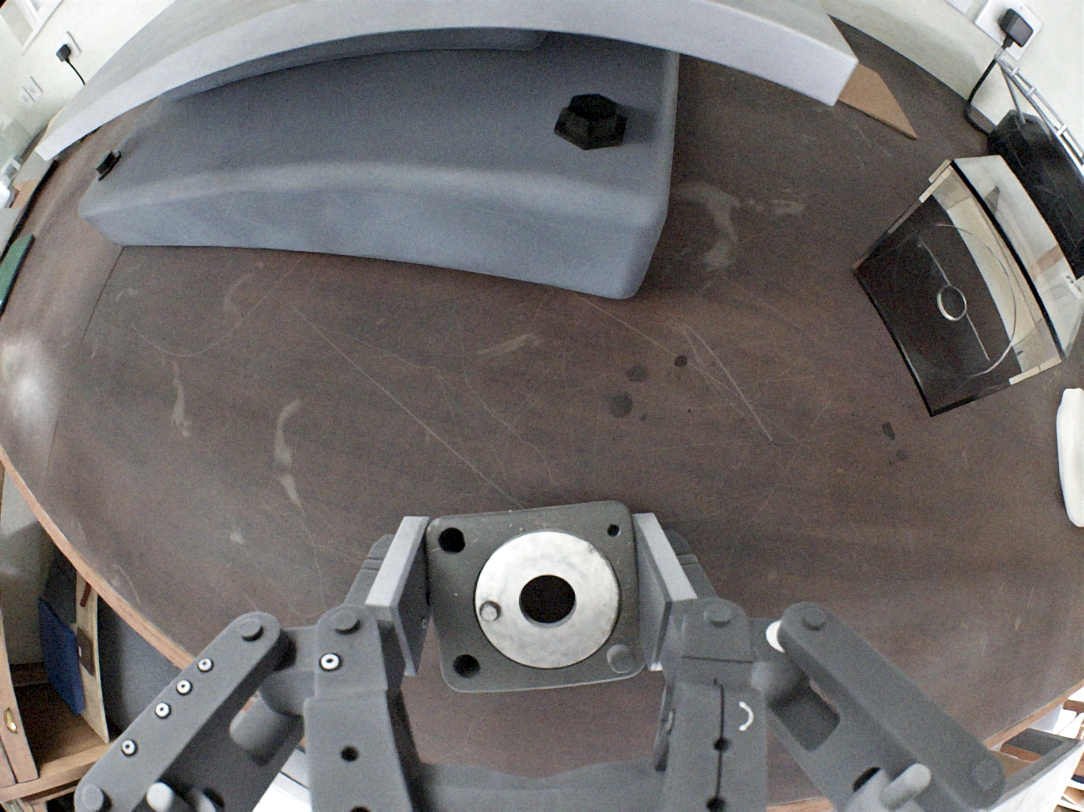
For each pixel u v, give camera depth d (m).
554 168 0.098
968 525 0.120
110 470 0.124
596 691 0.110
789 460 0.129
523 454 0.130
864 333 0.142
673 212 0.154
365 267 0.147
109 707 0.701
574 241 0.112
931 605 0.112
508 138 0.101
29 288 0.161
